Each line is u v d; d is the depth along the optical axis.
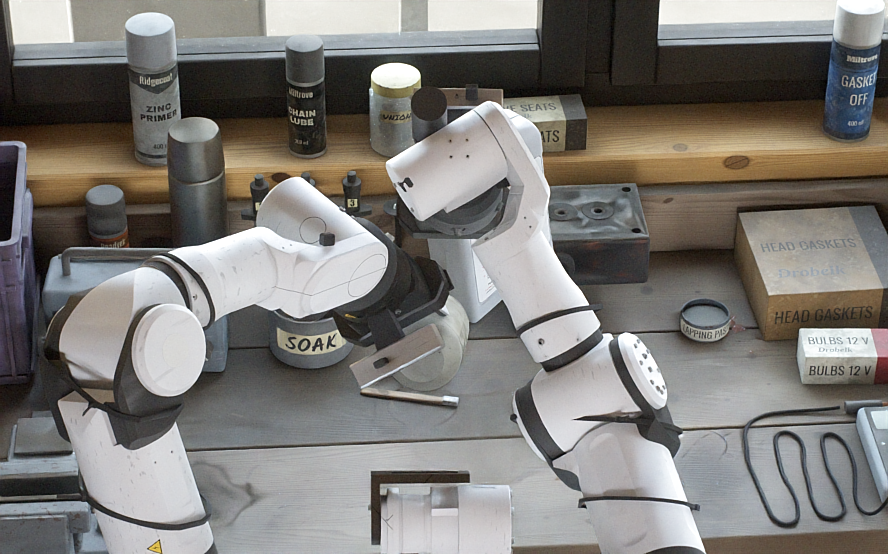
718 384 2.902
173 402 1.932
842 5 3.014
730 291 3.065
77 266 2.886
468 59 3.093
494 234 2.151
